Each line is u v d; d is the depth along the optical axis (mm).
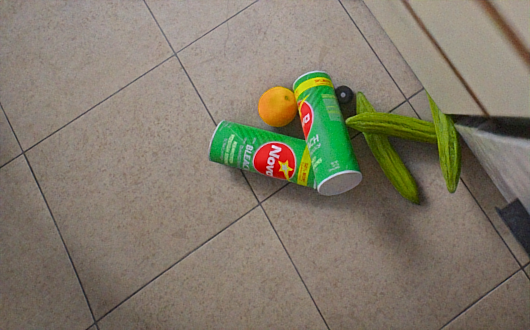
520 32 230
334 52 828
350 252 758
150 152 815
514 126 492
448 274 741
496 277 735
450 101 556
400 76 811
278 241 769
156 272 774
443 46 406
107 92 844
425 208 763
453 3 301
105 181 811
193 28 857
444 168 708
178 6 869
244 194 789
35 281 786
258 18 852
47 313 775
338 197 776
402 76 810
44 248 795
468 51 341
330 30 837
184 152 811
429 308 733
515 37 239
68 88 851
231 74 834
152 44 857
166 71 844
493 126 562
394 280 744
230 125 766
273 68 830
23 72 863
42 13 885
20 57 870
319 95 736
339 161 662
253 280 760
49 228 801
